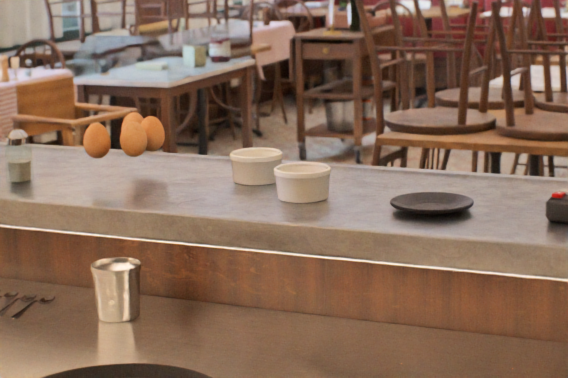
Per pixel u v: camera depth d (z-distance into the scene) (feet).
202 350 6.151
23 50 22.705
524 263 5.372
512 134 14.413
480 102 15.517
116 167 7.215
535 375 5.723
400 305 6.469
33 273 7.370
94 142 6.646
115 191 6.591
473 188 6.486
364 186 6.587
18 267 7.406
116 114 17.132
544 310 6.166
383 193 6.416
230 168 7.120
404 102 15.916
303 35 25.694
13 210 6.400
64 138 16.582
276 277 6.727
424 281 6.391
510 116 14.452
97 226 6.211
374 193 6.420
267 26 28.712
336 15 26.533
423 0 35.017
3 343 6.298
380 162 15.502
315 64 27.025
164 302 6.924
